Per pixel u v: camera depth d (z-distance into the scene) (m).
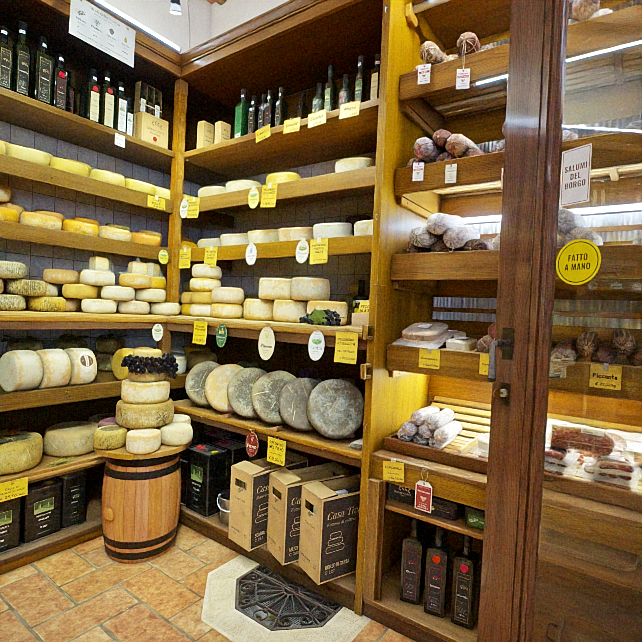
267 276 2.600
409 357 1.567
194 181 2.850
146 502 1.812
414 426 1.565
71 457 1.944
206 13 2.917
